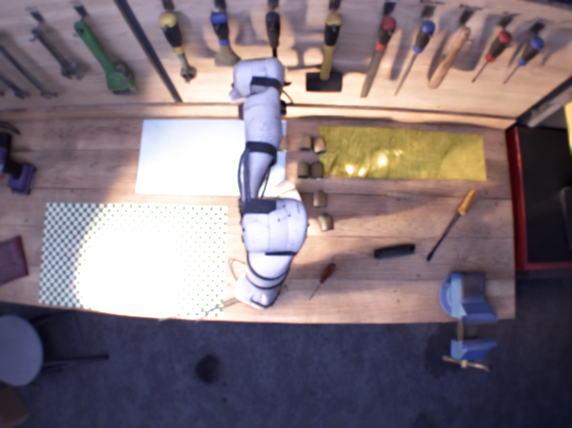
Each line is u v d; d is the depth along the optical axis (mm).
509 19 811
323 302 1371
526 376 2170
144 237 1404
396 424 2131
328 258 1396
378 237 1410
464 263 1394
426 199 1433
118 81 1060
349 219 1420
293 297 1373
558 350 2195
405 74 1022
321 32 939
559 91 1199
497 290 1377
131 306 1363
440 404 2149
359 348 2207
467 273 1276
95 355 2186
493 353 2198
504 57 979
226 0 822
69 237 1402
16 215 1415
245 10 859
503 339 2212
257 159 711
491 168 1455
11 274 1369
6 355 1586
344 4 828
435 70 1024
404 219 1421
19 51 969
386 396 2160
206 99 1330
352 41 972
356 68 1106
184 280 1380
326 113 1435
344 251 1401
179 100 1391
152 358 2189
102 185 1436
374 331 2224
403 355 2200
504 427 2116
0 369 1574
